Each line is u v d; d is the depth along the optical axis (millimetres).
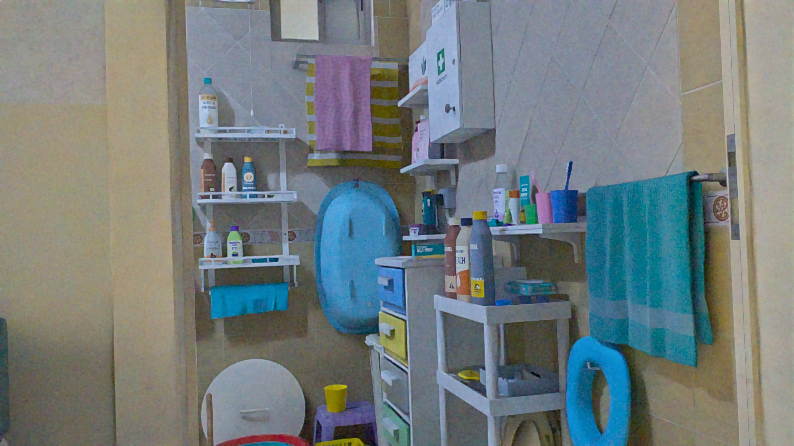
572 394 1700
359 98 3057
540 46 1943
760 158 1070
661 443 1450
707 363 1303
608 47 1603
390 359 2400
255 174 3015
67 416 727
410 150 3283
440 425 2136
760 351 1082
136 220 746
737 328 1129
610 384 1534
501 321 1736
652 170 1452
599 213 1557
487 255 1837
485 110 2274
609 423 1527
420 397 2152
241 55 3084
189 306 859
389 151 3187
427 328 2165
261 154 3094
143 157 750
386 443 2500
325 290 3109
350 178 3200
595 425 1668
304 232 3135
